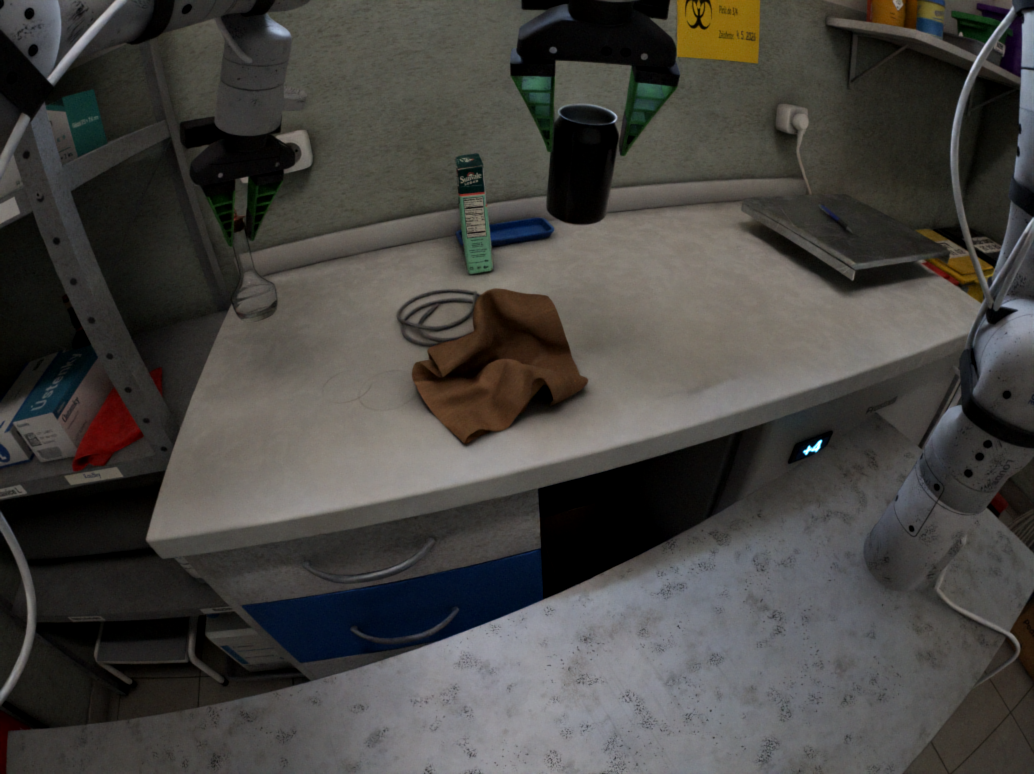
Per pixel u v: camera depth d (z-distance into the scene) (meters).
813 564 0.456
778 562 0.467
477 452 0.480
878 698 0.322
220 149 0.446
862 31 0.762
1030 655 0.734
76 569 0.803
